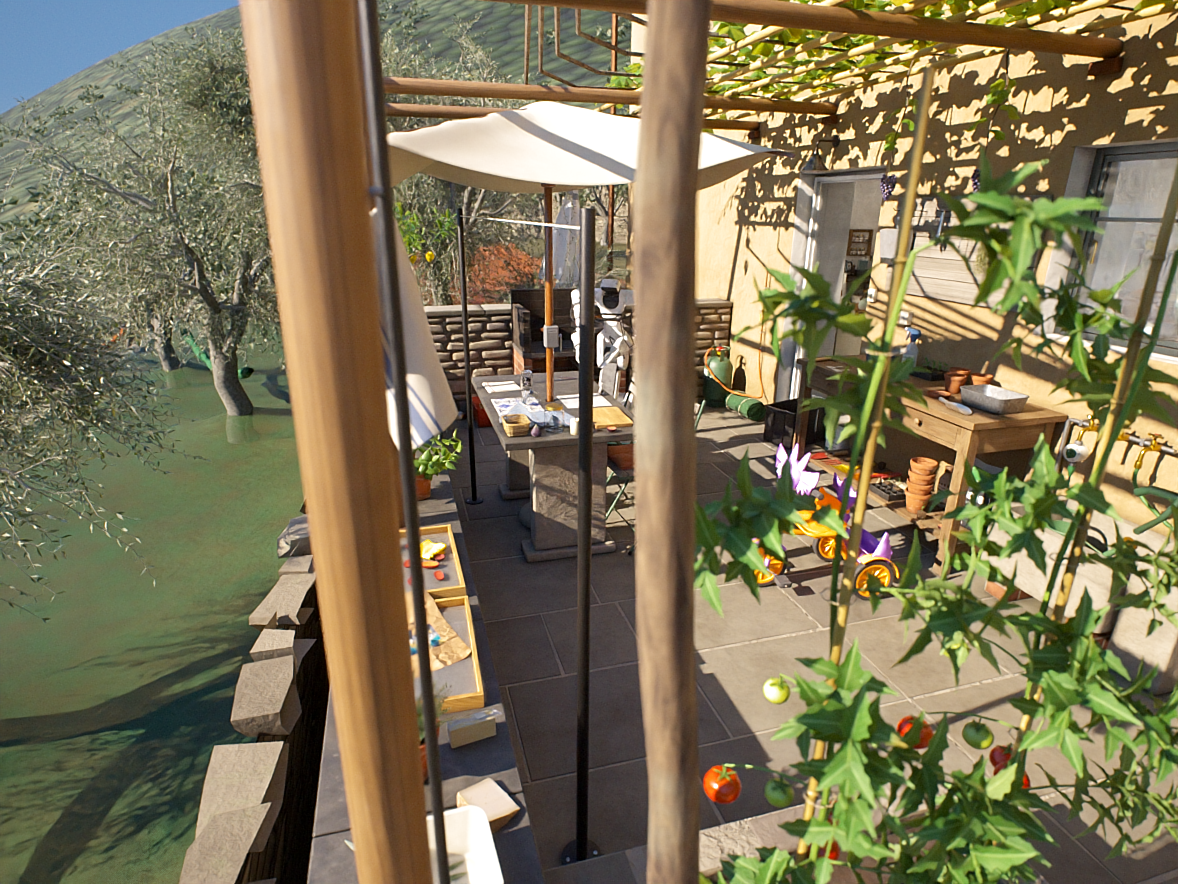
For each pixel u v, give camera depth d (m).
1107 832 2.007
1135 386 0.915
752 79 4.427
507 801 1.439
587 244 1.334
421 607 0.773
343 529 0.615
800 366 5.757
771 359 5.890
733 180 6.268
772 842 1.534
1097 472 0.961
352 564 0.627
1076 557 1.017
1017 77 3.386
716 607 0.784
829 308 0.865
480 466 4.853
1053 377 3.339
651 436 0.566
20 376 4.163
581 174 2.760
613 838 1.986
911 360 0.906
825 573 3.459
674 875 0.753
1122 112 2.913
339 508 0.608
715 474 4.748
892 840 1.587
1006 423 3.174
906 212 0.748
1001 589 3.203
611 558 3.591
